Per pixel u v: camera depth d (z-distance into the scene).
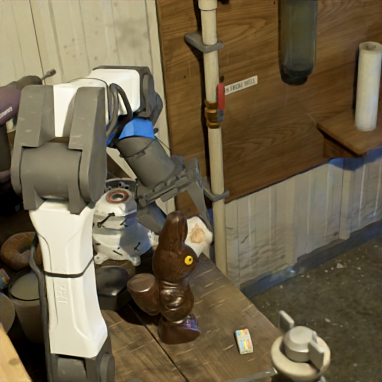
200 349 1.069
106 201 1.222
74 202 0.780
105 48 1.698
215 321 1.114
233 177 2.063
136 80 0.961
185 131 1.893
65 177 0.771
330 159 2.238
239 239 2.263
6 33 1.554
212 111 1.781
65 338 0.861
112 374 0.909
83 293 0.838
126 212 1.214
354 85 2.133
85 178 0.766
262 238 2.316
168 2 1.678
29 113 0.789
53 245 0.812
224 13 1.773
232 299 1.151
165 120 1.892
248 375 1.023
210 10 1.632
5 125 1.314
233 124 1.965
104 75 0.914
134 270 1.222
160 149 1.061
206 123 1.819
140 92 0.983
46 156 0.779
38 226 0.806
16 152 0.784
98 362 0.876
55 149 0.783
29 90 0.795
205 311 1.133
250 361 1.044
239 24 1.813
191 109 1.867
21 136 0.786
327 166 2.308
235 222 2.187
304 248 2.453
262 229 2.295
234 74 1.883
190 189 1.048
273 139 2.070
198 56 1.797
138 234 1.250
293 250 2.396
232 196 2.098
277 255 2.397
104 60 1.713
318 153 2.197
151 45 1.759
